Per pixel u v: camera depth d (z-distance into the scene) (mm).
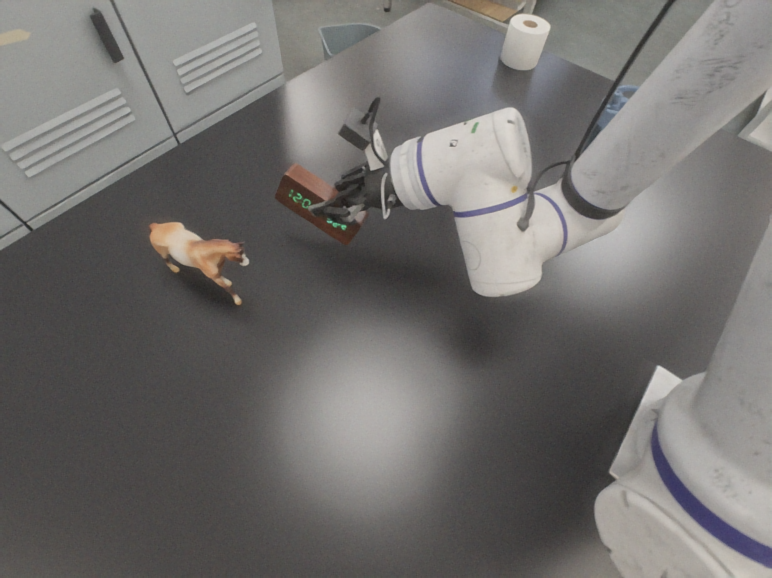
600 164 459
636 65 2538
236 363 647
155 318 681
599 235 579
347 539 527
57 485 542
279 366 648
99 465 558
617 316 729
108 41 758
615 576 519
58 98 766
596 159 463
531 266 524
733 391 258
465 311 719
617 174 448
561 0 2979
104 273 723
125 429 585
